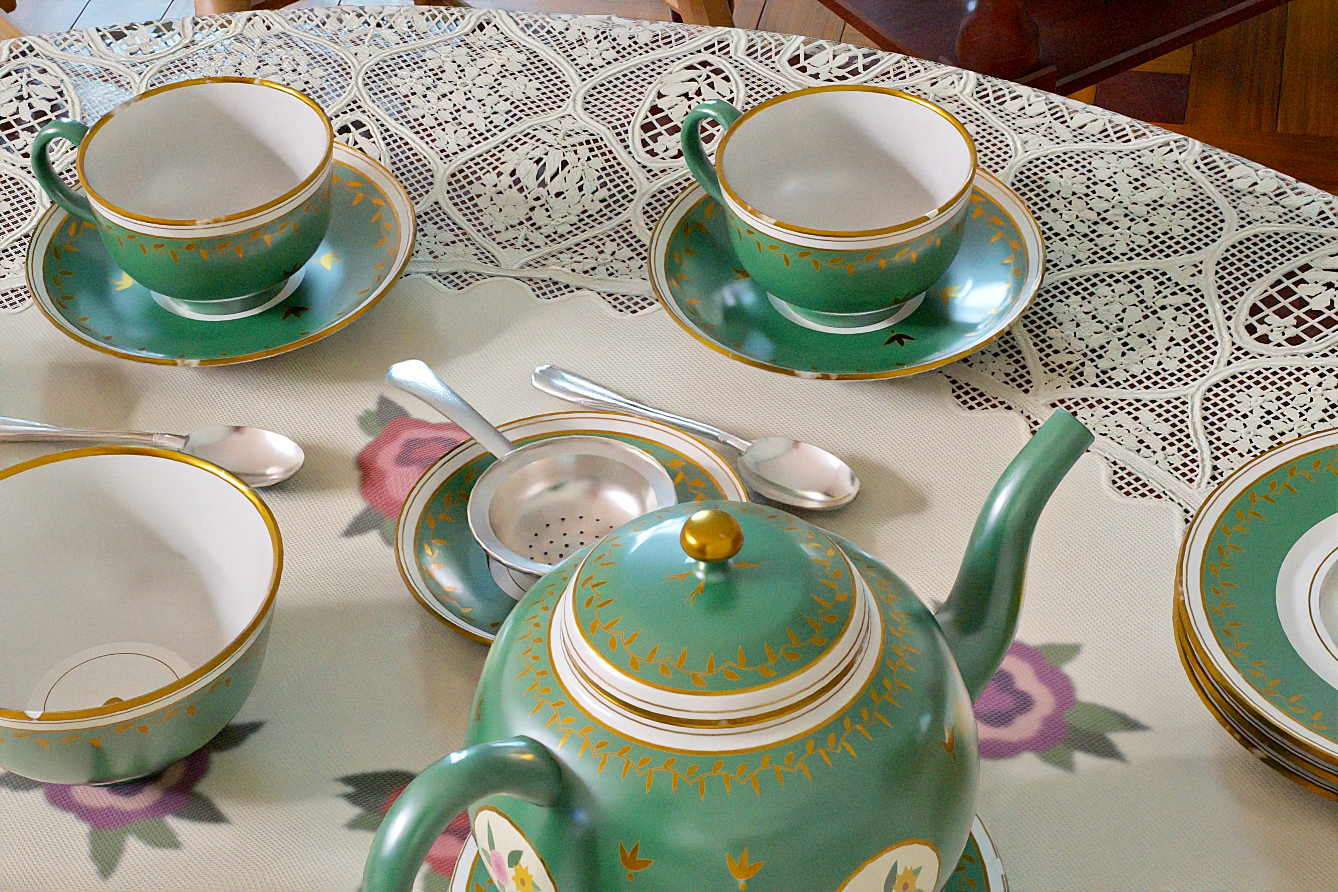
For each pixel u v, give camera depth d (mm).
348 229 1091
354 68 1188
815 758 733
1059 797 876
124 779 868
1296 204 1090
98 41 1211
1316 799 871
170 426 1024
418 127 1157
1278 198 1103
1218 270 1065
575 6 2631
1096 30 2220
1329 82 2492
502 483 955
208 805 886
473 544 959
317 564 967
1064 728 897
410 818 722
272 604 865
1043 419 1009
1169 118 2460
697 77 1173
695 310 1039
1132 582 945
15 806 889
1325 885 846
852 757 736
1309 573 911
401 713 913
